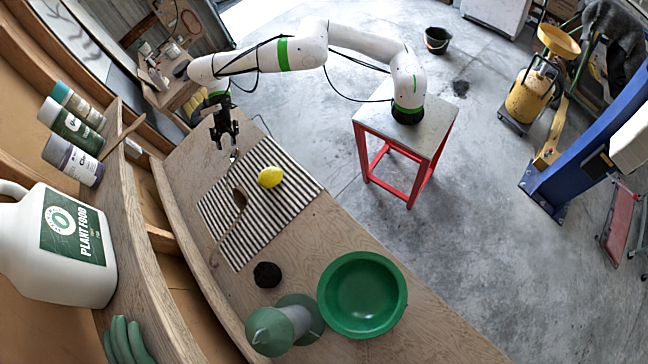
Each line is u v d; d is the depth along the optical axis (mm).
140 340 173
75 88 628
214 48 2814
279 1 3575
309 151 1905
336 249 697
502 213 1394
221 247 765
